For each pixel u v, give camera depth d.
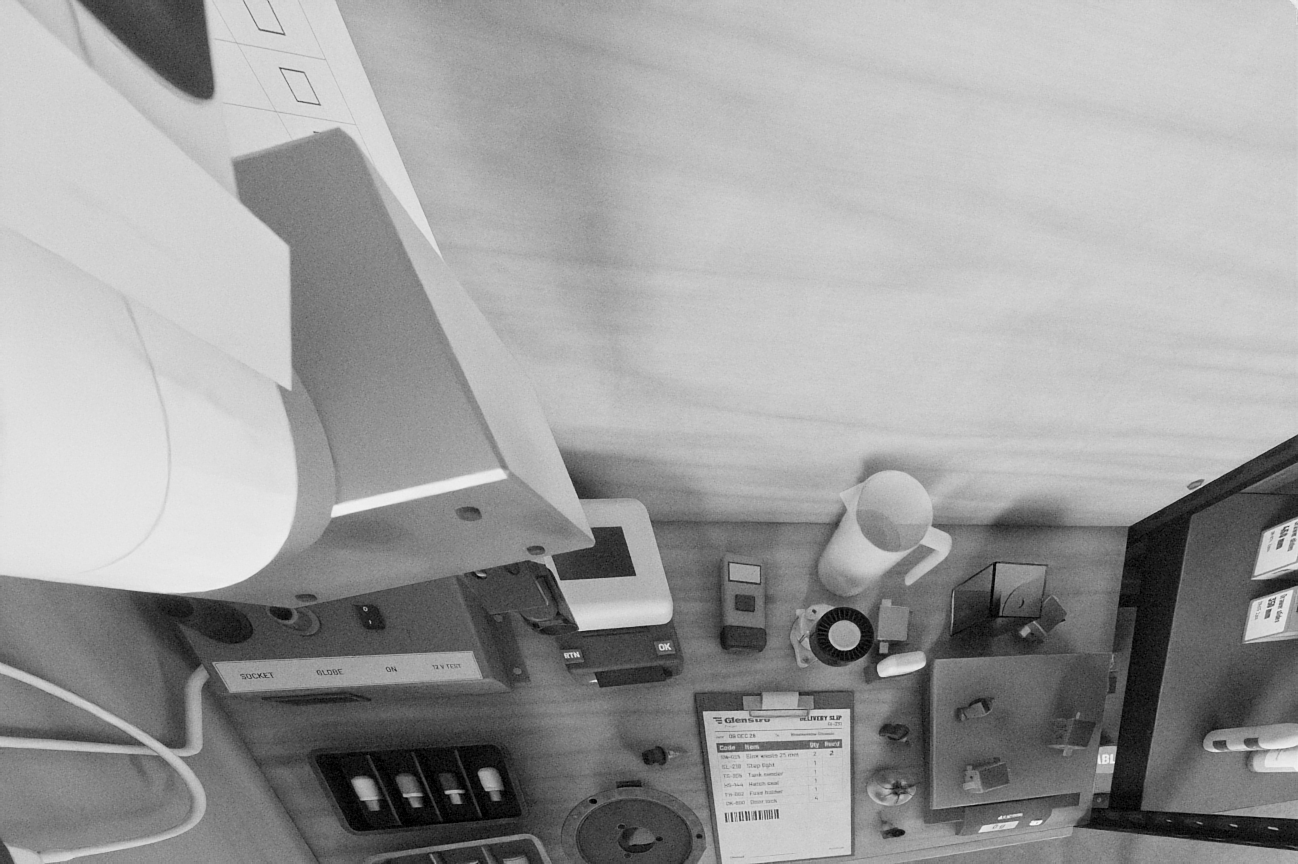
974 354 0.307
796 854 0.635
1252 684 0.658
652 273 0.238
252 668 0.382
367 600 0.385
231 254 0.056
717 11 0.159
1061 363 0.322
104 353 0.051
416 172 0.191
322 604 0.379
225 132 0.055
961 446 0.398
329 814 0.485
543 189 0.200
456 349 0.084
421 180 0.193
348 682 0.401
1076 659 0.591
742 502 0.446
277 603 0.154
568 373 0.290
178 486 0.064
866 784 0.628
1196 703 0.645
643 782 0.553
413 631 0.399
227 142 0.055
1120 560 0.601
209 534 0.072
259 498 0.073
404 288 0.077
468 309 0.095
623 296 0.248
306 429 0.084
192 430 0.061
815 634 0.476
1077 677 0.601
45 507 0.056
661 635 0.446
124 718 0.349
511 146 0.186
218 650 0.373
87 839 0.308
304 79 0.164
